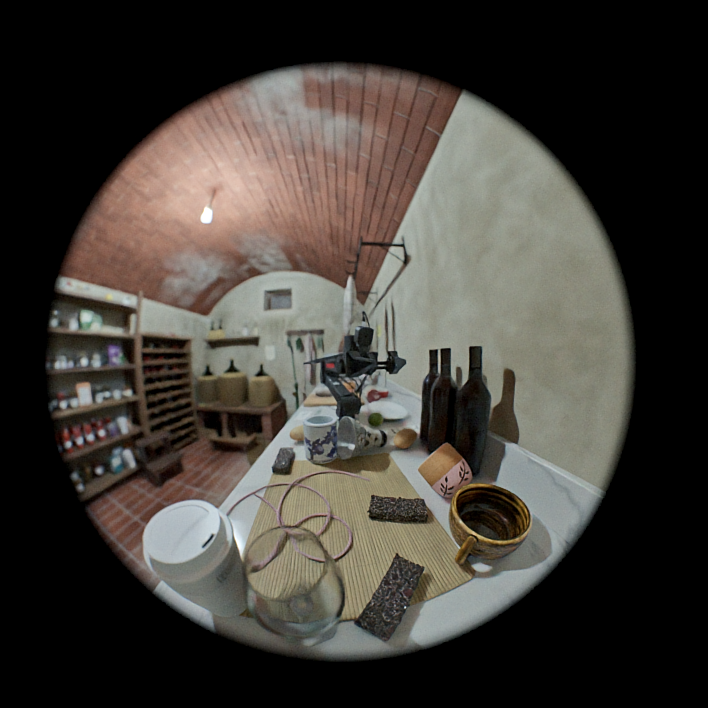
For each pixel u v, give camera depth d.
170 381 1.602
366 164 0.581
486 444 0.307
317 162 0.678
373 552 0.170
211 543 0.079
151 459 1.077
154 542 0.057
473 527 0.170
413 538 0.184
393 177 0.572
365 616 0.078
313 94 0.279
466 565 0.118
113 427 0.817
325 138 0.511
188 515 0.098
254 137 0.523
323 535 0.203
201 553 0.067
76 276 0.463
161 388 1.536
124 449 0.960
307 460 0.415
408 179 0.533
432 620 0.063
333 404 0.909
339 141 0.508
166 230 0.996
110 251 0.677
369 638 0.056
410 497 0.272
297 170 0.769
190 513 0.100
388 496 0.282
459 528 0.152
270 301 2.646
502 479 0.242
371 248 1.194
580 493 0.080
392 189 0.636
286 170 0.780
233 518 0.216
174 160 0.484
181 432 1.672
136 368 1.106
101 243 0.551
